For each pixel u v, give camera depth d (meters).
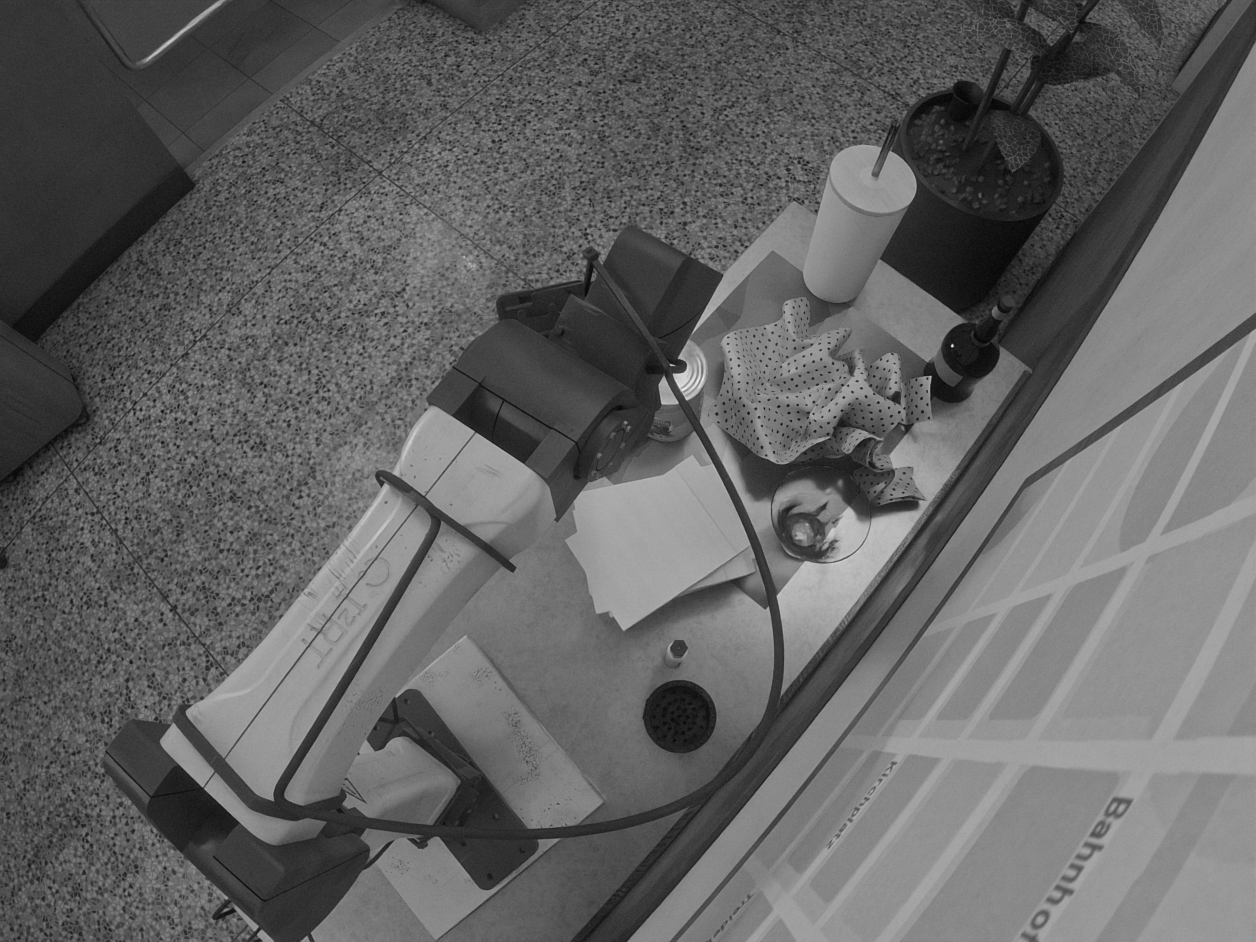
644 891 0.598
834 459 0.791
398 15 2.336
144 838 1.545
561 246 2.003
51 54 1.509
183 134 2.212
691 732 0.705
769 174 2.061
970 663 0.257
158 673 1.670
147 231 2.090
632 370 0.361
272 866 0.241
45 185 1.721
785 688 0.720
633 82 2.189
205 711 0.264
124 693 1.655
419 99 2.199
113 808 1.567
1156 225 0.655
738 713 0.714
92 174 1.821
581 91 2.183
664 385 0.713
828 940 0.184
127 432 1.876
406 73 2.240
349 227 2.052
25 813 1.558
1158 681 0.135
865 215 0.688
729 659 0.731
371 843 0.426
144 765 0.252
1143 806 0.111
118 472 1.840
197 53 2.341
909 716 0.276
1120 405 0.377
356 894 0.668
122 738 0.255
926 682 0.290
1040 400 0.614
